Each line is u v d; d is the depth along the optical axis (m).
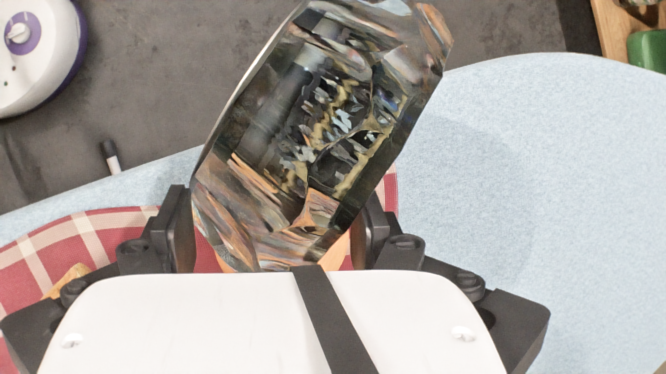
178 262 0.169
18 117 1.124
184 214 0.183
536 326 0.135
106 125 1.167
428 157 0.381
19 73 0.952
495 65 0.379
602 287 0.430
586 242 0.418
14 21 0.927
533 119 0.389
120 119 1.171
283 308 0.114
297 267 0.134
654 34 1.037
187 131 1.202
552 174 0.400
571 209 0.409
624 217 0.421
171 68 1.169
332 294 0.118
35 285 0.350
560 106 0.391
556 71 0.385
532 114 0.388
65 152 1.161
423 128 0.376
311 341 0.103
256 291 0.122
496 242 0.402
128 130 1.178
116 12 1.123
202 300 0.117
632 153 0.410
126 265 0.145
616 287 0.433
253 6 1.173
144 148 1.192
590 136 0.400
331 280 0.129
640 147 0.411
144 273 0.142
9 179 1.146
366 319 0.111
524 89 0.383
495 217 0.398
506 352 0.125
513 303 0.145
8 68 0.945
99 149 1.174
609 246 0.423
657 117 0.409
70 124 1.151
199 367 0.093
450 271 0.157
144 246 0.159
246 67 1.197
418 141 0.377
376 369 0.088
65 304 0.137
